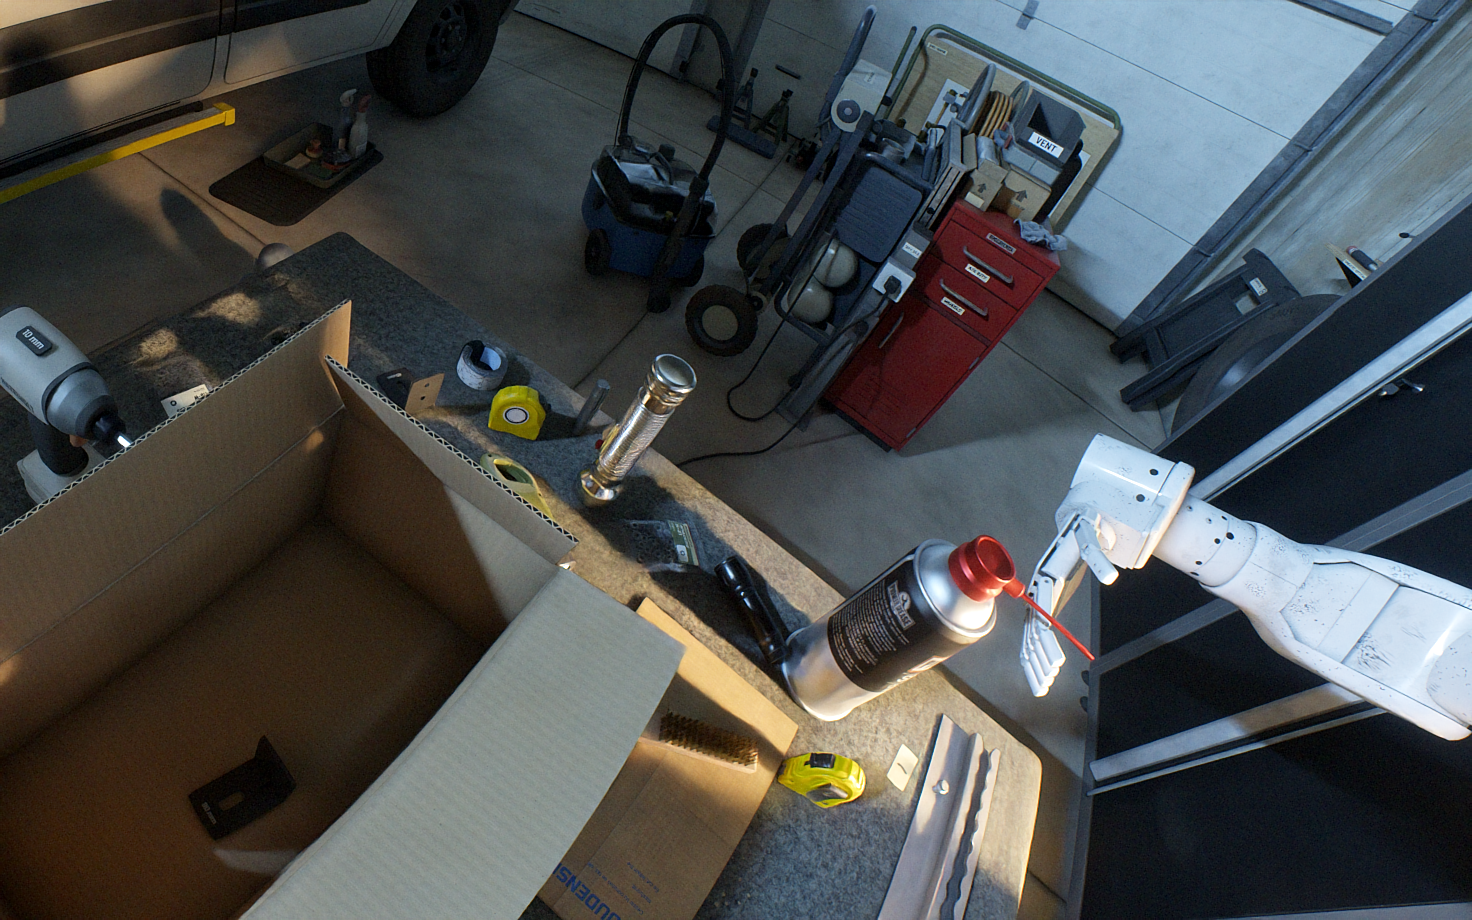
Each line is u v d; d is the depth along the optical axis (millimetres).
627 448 592
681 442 1658
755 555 593
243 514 524
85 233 2373
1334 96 926
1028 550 1232
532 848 287
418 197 2546
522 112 3159
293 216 2436
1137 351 1683
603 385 675
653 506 652
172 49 1953
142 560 448
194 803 457
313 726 507
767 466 1574
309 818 450
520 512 389
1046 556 349
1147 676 727
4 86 1674
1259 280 1148
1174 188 1523
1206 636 637
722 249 2337
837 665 428
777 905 343
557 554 402
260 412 466
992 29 2028
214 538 511
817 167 1514
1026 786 345
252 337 855
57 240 2345
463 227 2402
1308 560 219
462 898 273
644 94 3462
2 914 361
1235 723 486
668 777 441
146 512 426
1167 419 1473
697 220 1803
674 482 673
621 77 3635
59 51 1709
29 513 356
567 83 3490
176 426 409
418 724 503
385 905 277
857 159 1388
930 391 1371
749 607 529
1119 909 494
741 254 2187
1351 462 481
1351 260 739
